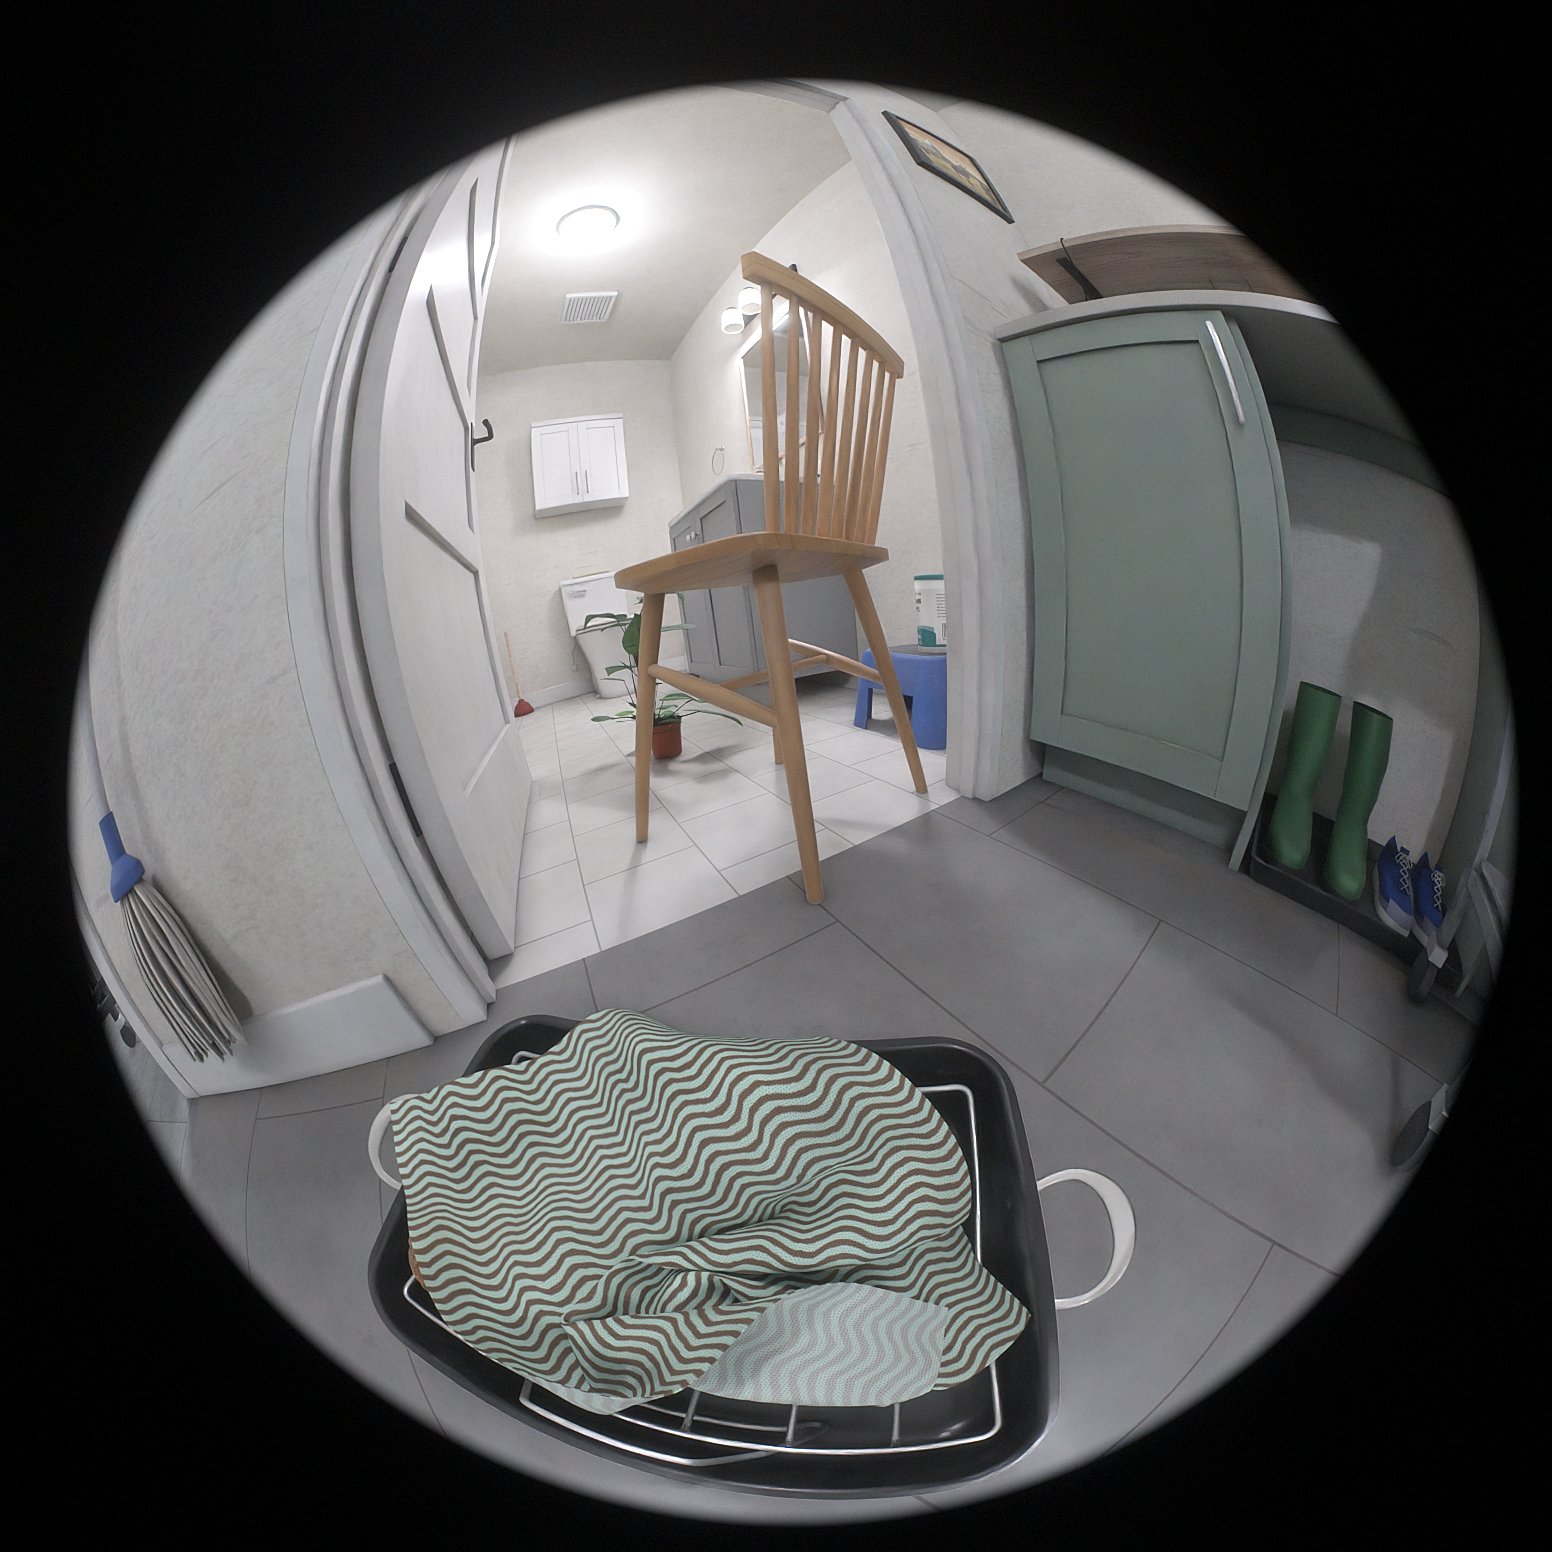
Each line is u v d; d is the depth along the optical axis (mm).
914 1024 368
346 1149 180
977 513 554
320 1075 247
